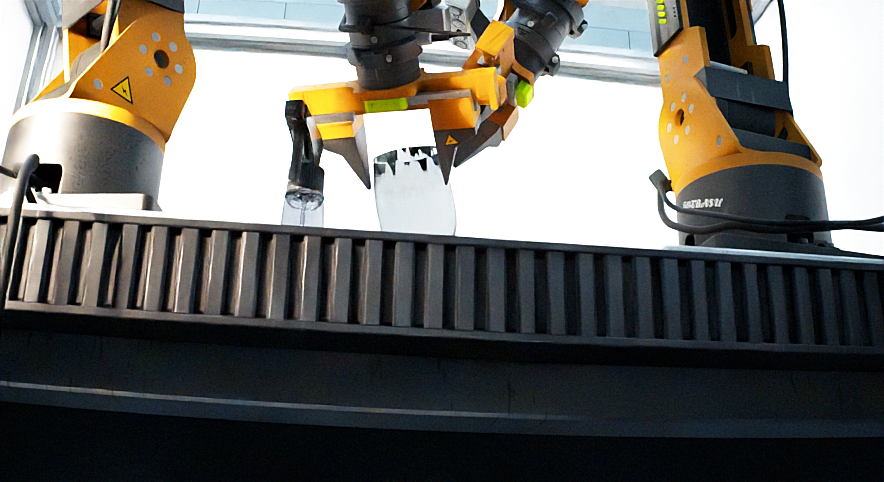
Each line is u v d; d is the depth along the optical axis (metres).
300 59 1.666
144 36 0.552
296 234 0.394
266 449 0.740
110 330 0.387
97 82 0.518
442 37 0.824
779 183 0.543
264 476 0.882
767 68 0.628
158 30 0.563
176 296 0.377
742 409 0.435
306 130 0.789
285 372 0.413
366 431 0.658
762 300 0.416
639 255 0.411
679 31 0.642
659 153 1.696
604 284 0.408
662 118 0.643
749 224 0.503
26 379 0.395
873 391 0.447
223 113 1.608
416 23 0.888
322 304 0.388
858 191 1.208
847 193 1.237
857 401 0.444
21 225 0.379
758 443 0.702
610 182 1.660
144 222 0.386
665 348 0.397
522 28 0.922
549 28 0.929
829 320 0.413
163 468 0.865
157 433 0.695
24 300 0.367
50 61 1.584
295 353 0.417
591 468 0.803
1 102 1.452
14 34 1.479
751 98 0.607
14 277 0.371
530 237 1.601
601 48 1.713
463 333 0.387
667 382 0.435
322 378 0.414
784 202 0.539
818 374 0.447
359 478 0.873
